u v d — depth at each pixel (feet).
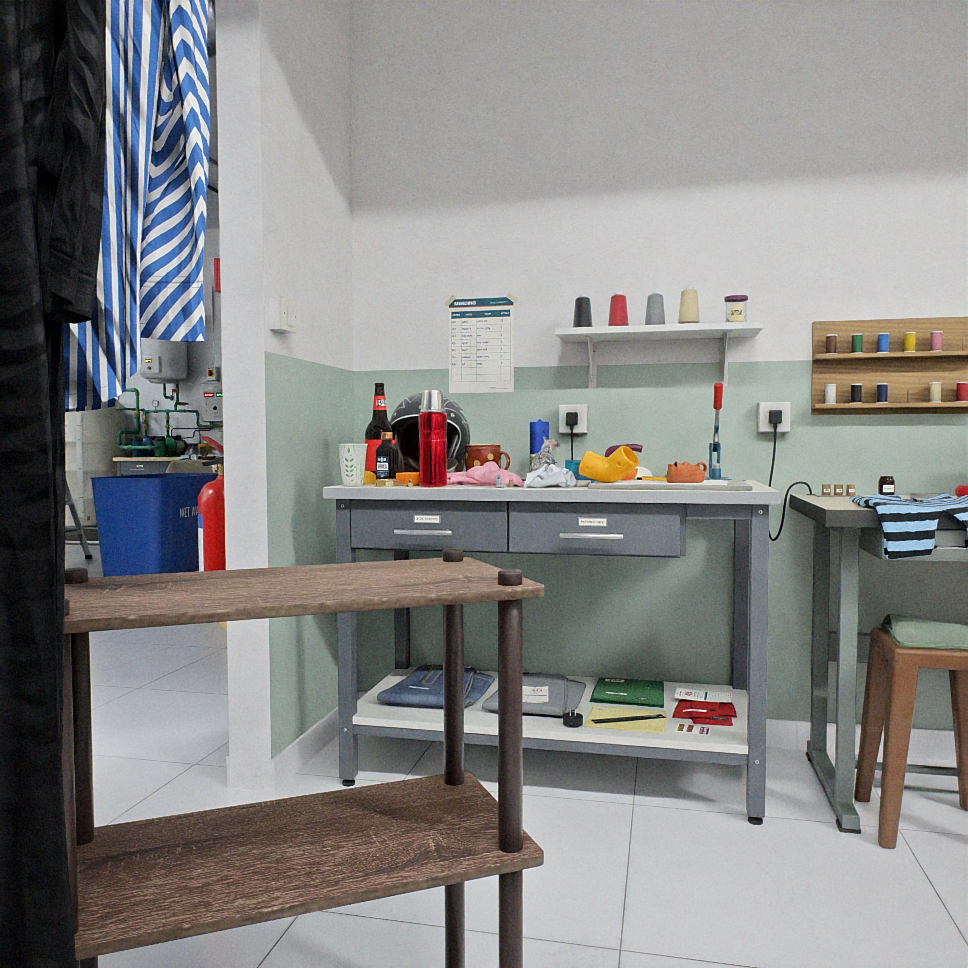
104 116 2.321
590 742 6.761
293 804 3.980
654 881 5.664
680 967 4.738
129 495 15.259
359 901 3.205
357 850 3.529
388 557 8.953
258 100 6.860
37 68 2.353
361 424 8.947
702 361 8.133
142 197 2.784
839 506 6.438
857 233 7.768
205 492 7.540
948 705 7.791
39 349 2.332
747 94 7.922
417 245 8.714
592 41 8.217
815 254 7.858
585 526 6.656
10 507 2.377
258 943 4.979
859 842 6.204
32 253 2.319
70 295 2.277
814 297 7.878
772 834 6.335
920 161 7.621
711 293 8.083
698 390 8.154
